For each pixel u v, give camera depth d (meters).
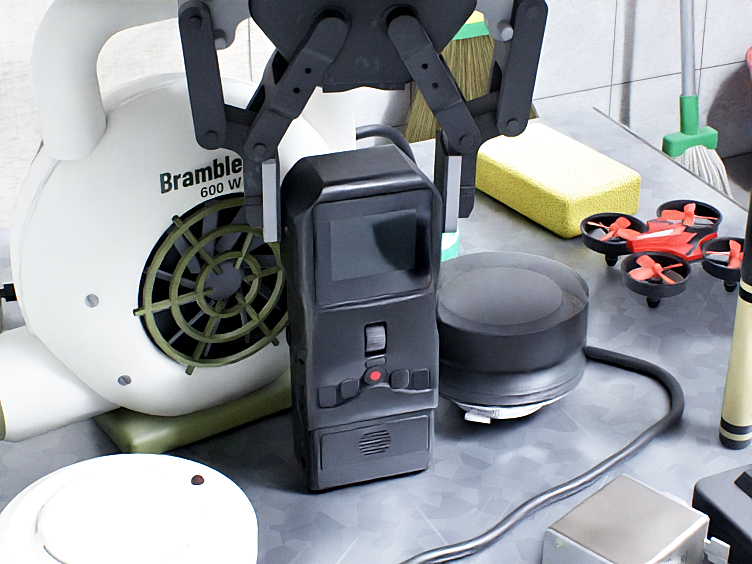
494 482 0.635
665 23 2.582
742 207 0.862
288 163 0.617
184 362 0.623
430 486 0.633
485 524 0.610
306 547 0.599
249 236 0.614
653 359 0.719
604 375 0.707
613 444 0.658
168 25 1.925
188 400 0.643
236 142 0.558
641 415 0.677
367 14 0.531
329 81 0.544
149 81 0.618
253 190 0.571
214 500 0.568
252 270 0.624
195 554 0.539
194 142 0.592
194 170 0.592
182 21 0.523
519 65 0.549
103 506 0.553
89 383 0.620
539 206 0.834
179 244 0.607
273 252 0.626
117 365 0.613
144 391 0.628
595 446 0.657
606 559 0.546
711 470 0.639
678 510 0.570
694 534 0.560
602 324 0.748
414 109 2.275
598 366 0.714
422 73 0.540
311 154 0.628
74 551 0.531
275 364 0.661
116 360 0.611
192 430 0.654
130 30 1.907
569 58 2.527
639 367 0.706
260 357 0.650
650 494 0.579
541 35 0.543
